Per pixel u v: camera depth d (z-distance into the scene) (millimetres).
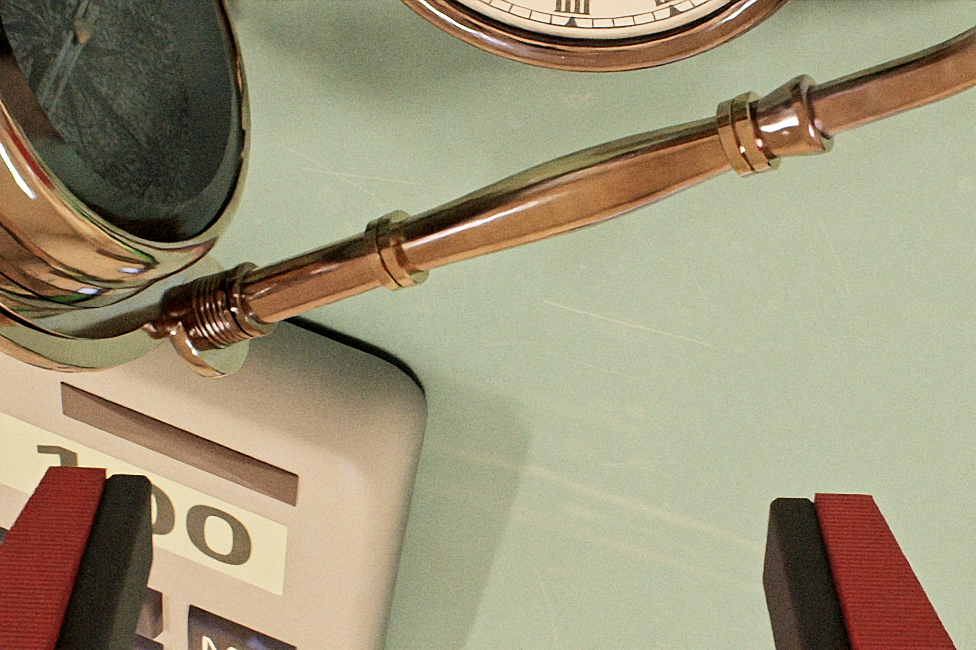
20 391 311
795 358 285
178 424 303
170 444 307
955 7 237
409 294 300
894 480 297
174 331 251
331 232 296
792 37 247
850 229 266
